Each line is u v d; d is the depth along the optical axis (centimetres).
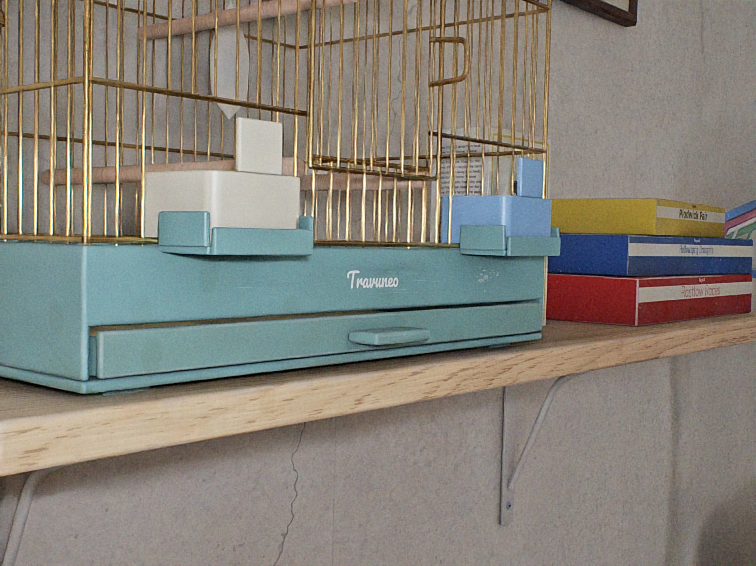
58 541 66.0
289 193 41.9
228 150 75.5
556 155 112.3
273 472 80.8
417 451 95.3
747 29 154.1
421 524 96.4
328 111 83.6
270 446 80.4
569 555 119.3
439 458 98.1
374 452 90.4
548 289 85.3
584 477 121.1
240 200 39.9
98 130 66.7
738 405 159.3
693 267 90.4
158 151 70.5
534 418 111.5
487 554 105.6
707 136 144.4
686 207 90.7
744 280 99.0
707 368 148.8
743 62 153.5
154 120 70.1
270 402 44.3
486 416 104.1
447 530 99.8
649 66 129.0
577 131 115.6
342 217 85.6
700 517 149.6
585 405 120.4
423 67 93.1
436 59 94.5
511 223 55.1
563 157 113.5
